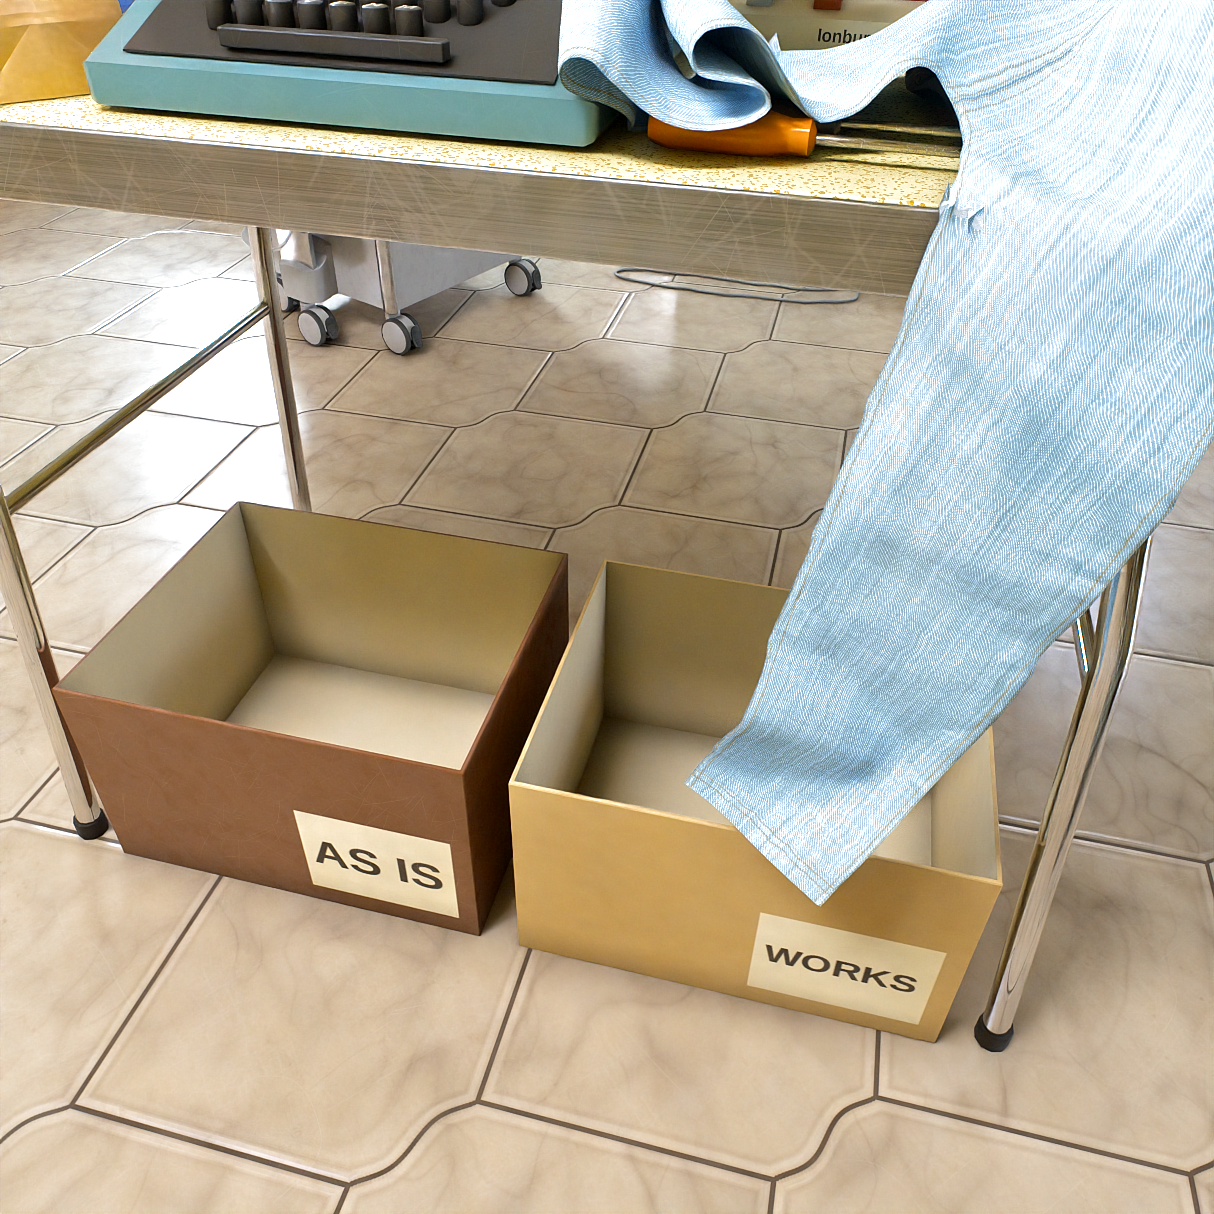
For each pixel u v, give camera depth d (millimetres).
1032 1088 902
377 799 912
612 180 503
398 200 536
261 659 1292
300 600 1255
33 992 957
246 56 553
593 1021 944
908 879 805
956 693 622
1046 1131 873
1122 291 462
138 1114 871
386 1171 839
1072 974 990
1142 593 646
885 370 531
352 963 986
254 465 1697
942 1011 900
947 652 608
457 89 528
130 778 990
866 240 491
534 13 555
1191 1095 900
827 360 2048
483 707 1256
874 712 671
